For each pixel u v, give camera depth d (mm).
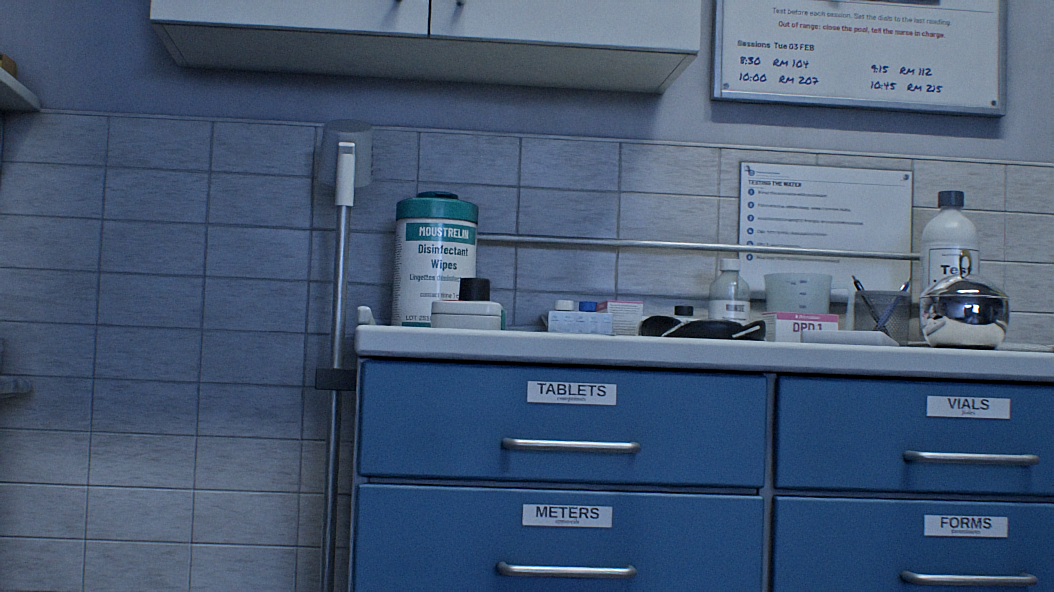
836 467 1579
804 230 2176
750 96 2167
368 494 1530
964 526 1588
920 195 2201
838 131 2200
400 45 1929
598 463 1555
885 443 1586
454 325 1643
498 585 1537
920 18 2205
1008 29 2237
